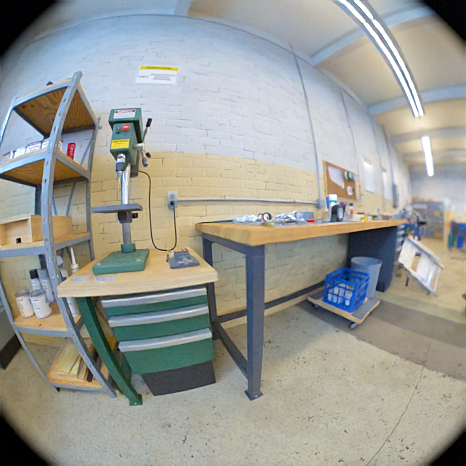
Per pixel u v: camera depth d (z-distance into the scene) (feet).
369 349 2.584
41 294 1.286
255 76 3.918
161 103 2.938
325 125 5.529
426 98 3.631
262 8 2.364
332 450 0.707
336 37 3.189
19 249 0.909
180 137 3.291
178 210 3.480
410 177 17.712
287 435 1.195
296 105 4.747
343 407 1.434
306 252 5.372
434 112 4.535
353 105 6.983
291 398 1.926
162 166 3.211
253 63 3.821
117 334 1.489
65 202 2.273
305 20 2.685
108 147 2.590
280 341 3.594
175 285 1.694
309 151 5.114
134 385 1.984
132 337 1.578
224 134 3.745
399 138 10.447
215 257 3.962
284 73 4.424
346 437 0.842
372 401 1.292
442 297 3.025
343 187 5.927
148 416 1.394
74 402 0.946
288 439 1.117
